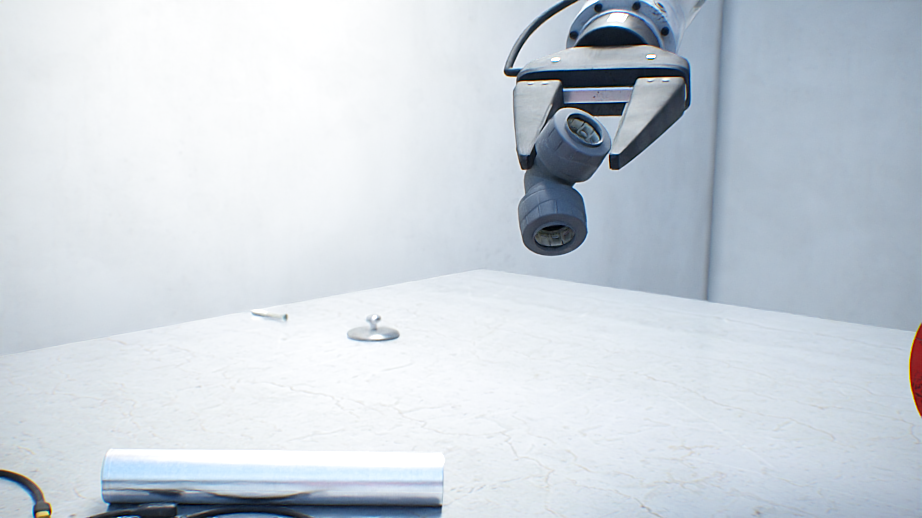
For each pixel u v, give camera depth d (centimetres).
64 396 106.8
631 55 69.5
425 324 143.8
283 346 129.8
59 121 143.1
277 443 93.7
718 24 298.3
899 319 279.2
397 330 137.4
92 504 79.1
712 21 295.1
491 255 224.7
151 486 77.5
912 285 276.2
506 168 225.5
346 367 120.3
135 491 77.6
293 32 174.2
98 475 85.1
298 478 77.8
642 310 156.3
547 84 68.6
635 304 160.8
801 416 104.8
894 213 277.1
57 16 141.2
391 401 107.3
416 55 198.8
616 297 166.2
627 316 151.7
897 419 104.4
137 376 114.8
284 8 172.1
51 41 140.9
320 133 181.5
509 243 229.4
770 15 291.8
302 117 177.8
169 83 156.2
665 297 167.0
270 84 171.5
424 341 133.8
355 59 186.2
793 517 79.2
